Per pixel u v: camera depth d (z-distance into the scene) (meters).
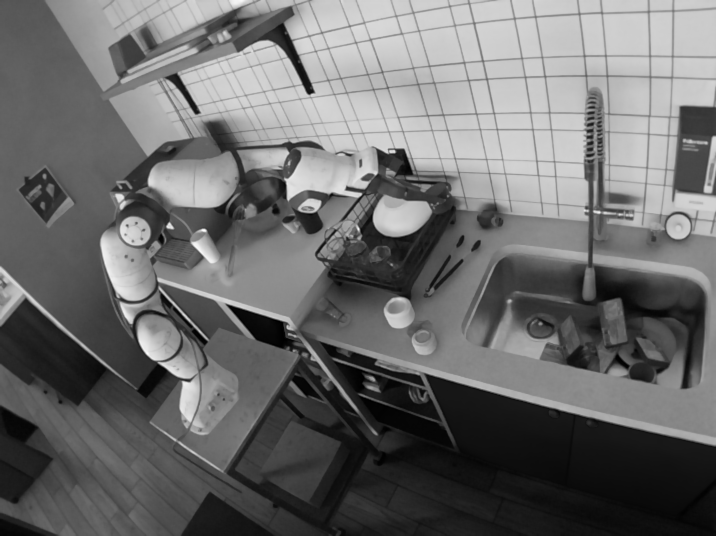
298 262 1.584
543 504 1.517
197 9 1.440
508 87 1.132
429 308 1.312
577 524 1.409
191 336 1.199
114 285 0.991
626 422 0.878
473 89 1.194
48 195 2.071
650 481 1.090
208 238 1.729
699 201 0.937
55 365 2.769
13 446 2.368
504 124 1.229
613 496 1.308
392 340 1.278
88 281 2.338
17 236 1.960
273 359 1.343
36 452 2.506
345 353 1.538
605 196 1.219
